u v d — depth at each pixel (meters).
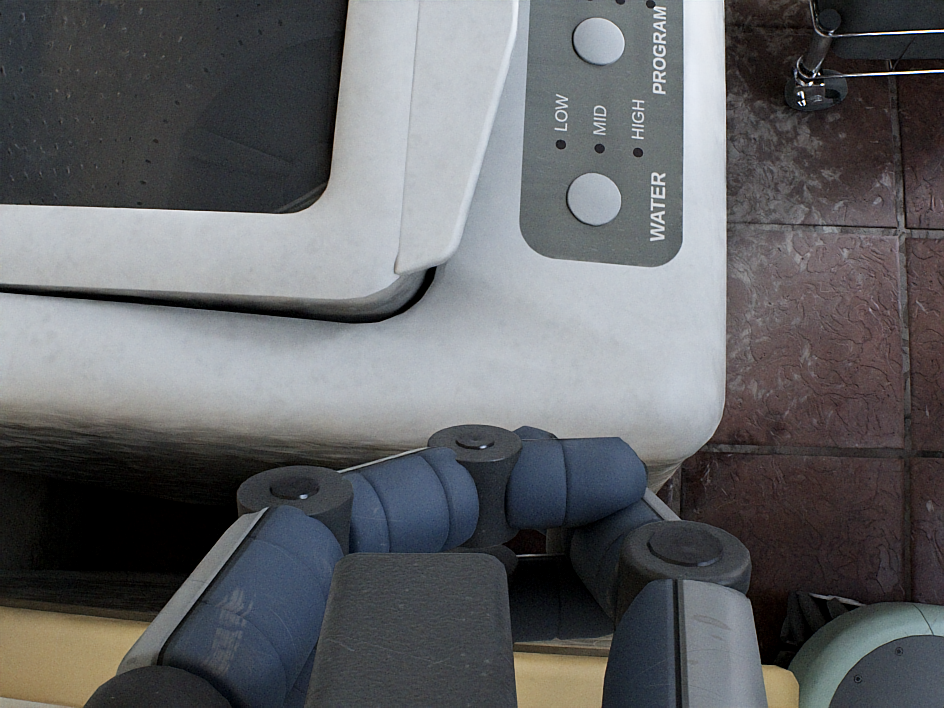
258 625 0.120
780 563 1.234
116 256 0.361
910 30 1.125
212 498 1.029
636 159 0.404
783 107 1.352
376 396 0.379
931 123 1.324
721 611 0.139
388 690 0.065
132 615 0.448
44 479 1.224
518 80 0.409
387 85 0.373
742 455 1.266
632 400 0.387
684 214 0.403
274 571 0.129
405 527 0.155
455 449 0.168
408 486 0.157
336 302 0.364
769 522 1.246
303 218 0.364
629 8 0.417
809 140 1.338
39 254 0.362
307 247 0.361
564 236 0.395
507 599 0.079
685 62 0.416
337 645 0.070
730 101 1.361
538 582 0.176
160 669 0.108
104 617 0.448
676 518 0.169
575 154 0.402
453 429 0.176
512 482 0.167
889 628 0.961
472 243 0.394
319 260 0.360
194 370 0.369
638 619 0.140
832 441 1.257
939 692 0.941
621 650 0.136
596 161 0.402
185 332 0.370
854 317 1.285
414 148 0.367
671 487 1.269
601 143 0.404
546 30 0.411
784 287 1.303
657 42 0.415
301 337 0.377
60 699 0.390
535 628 0.175
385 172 0.366
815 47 1.175
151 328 0.368
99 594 0.628
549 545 0.189
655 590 0.144
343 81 0.376
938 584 1.207
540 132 0.402
